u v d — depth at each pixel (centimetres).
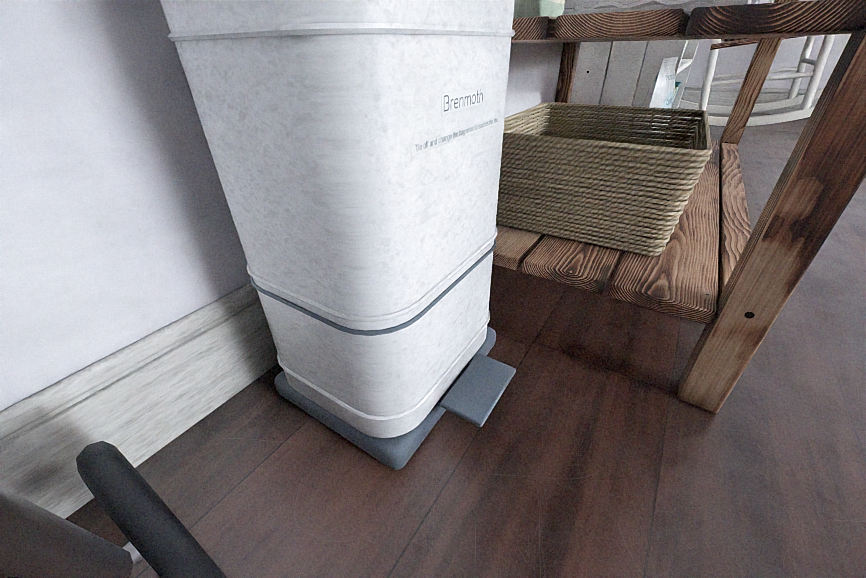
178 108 36.3
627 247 52.8
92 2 29.4
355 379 35.5
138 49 32.5
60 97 29.4
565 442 43.4
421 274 31.7
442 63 25.6
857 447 42.2
